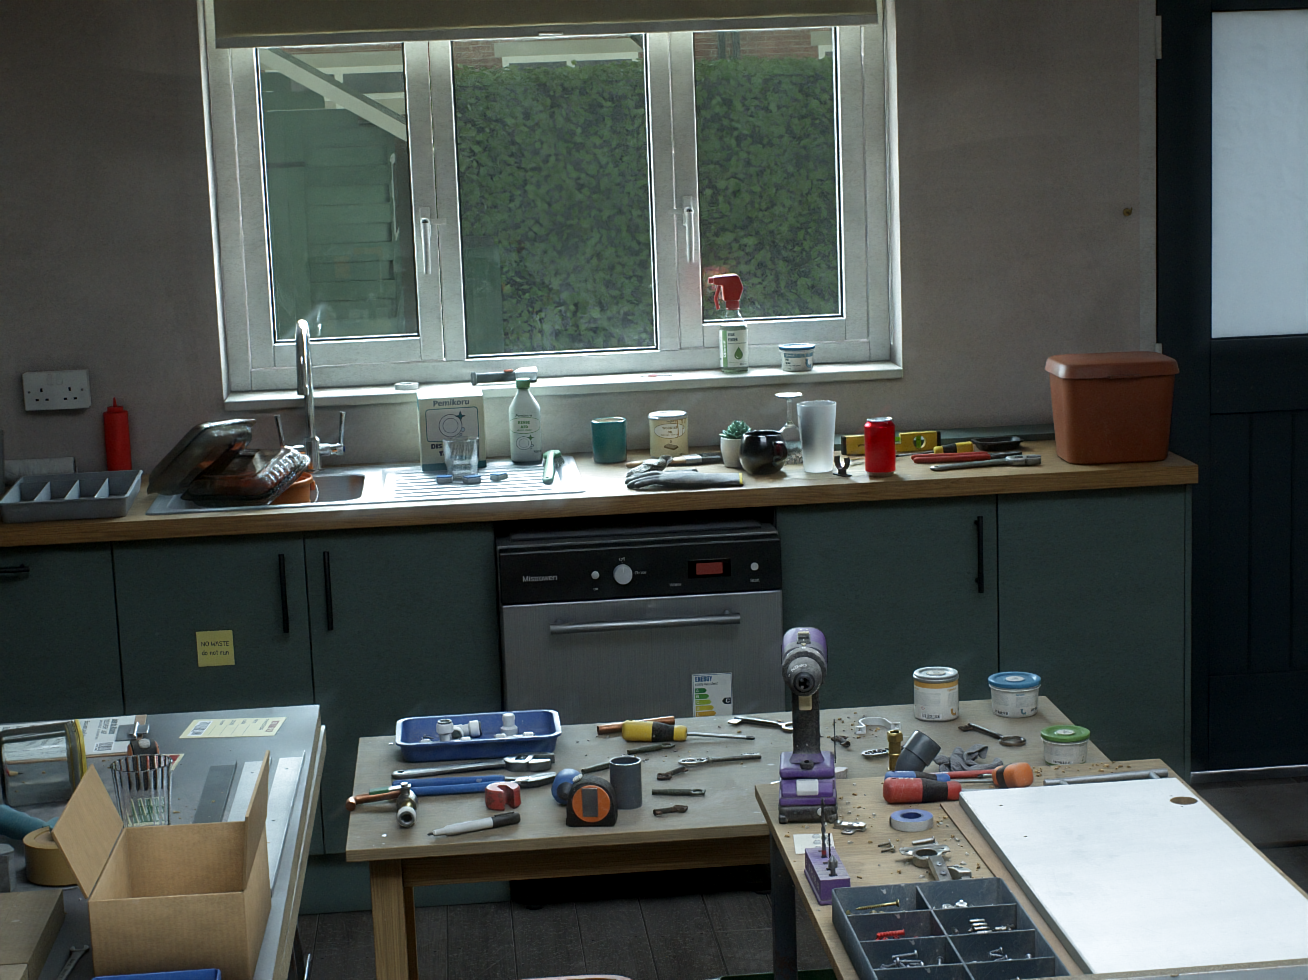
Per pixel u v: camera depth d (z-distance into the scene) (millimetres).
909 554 4998
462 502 4865
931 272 5486
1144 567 5051
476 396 5269
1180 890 2663
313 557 4882
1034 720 3756
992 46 5409
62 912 2766
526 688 4852
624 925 4932
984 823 2930
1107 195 5493
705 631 4866
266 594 4886
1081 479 4963
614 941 4841
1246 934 2520
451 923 4981
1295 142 5547
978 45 5406
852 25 5421
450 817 3368
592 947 4812
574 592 4823
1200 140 5514
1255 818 5434
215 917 2529
